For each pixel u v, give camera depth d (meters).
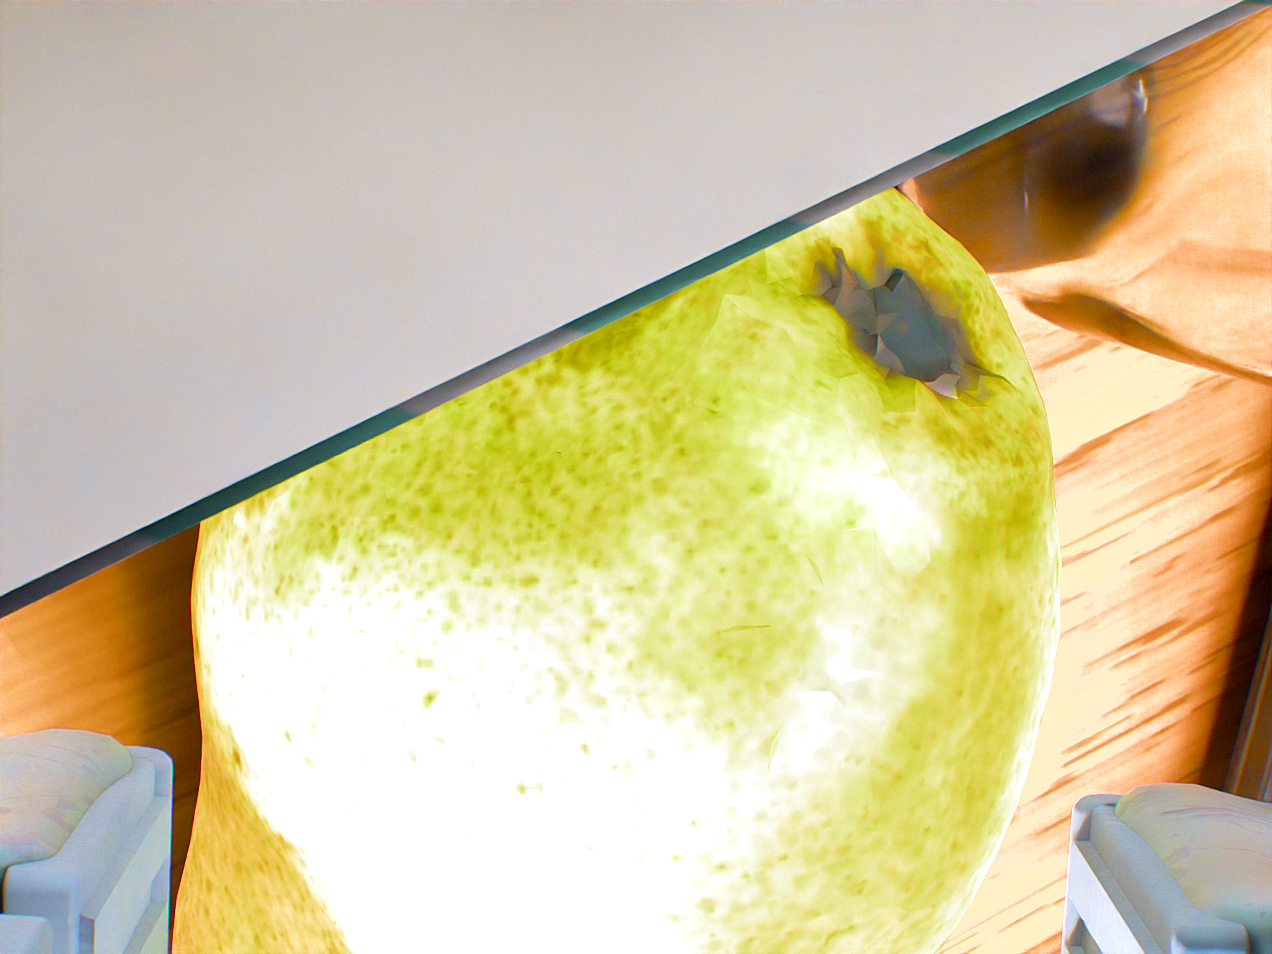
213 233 0.115
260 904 0.265
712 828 0.232
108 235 0.117
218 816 0.268
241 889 0.267
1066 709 0.357
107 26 0.143
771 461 0.231
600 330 0.239
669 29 0.127
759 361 0.232
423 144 0.120
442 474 0.239
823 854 0.235
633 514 0.232
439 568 0.237
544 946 0.238
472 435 0.239
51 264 0.115
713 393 0.232
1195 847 0.174
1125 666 0.361
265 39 0.135
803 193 0.107
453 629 0.236
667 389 0.234
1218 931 0.162
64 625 0.278
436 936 0.244
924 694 0.234
